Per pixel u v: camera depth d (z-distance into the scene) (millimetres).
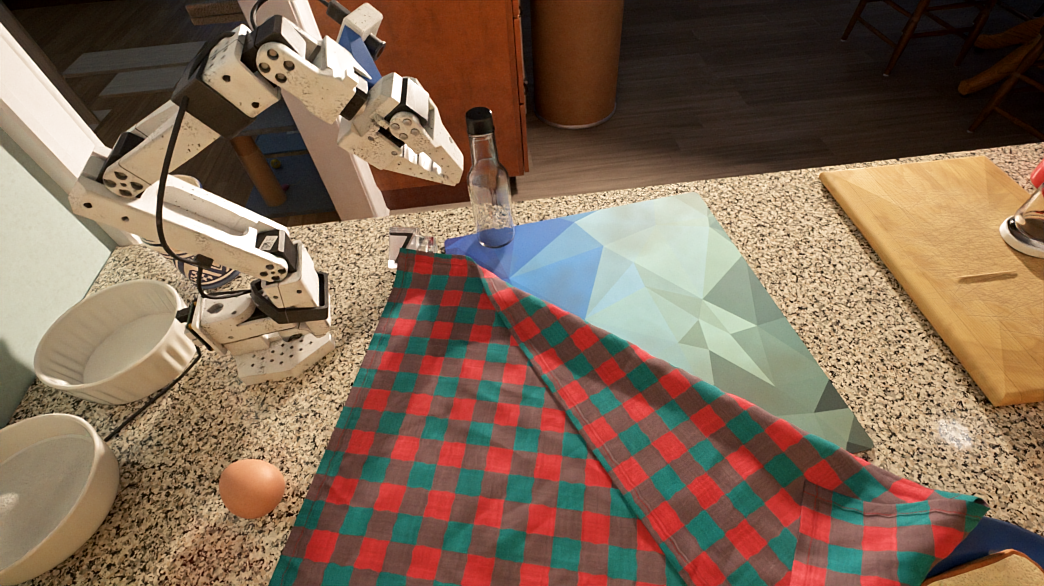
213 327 447
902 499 373
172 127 302
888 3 2451
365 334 516
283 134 2457
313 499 408
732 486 394
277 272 407
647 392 450
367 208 1847
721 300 518
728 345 482
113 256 614
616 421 435
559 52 2092
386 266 578
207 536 395
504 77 1658
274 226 425
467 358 486
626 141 2273
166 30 3406
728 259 554
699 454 412
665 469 405
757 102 2428
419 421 448
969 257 520
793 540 369
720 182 645
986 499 383
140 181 320
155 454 442
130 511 411
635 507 388
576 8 1941
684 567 361
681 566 362
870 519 368
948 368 456
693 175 2088
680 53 2799
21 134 509
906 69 2557
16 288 498
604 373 465
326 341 494
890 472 392
